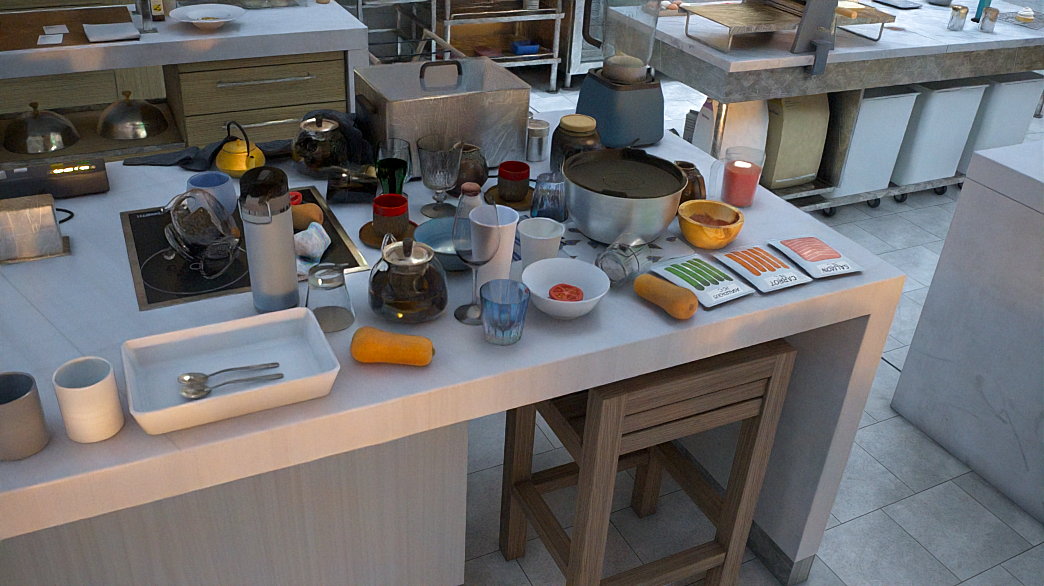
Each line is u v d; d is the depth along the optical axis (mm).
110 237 1739
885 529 2437
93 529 1543
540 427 2743
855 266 1787
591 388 1638
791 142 3808
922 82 4179
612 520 2414
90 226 1775
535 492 2103
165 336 1366
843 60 3523
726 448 2355
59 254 1661
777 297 1682
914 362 2805
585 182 1796
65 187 1862
